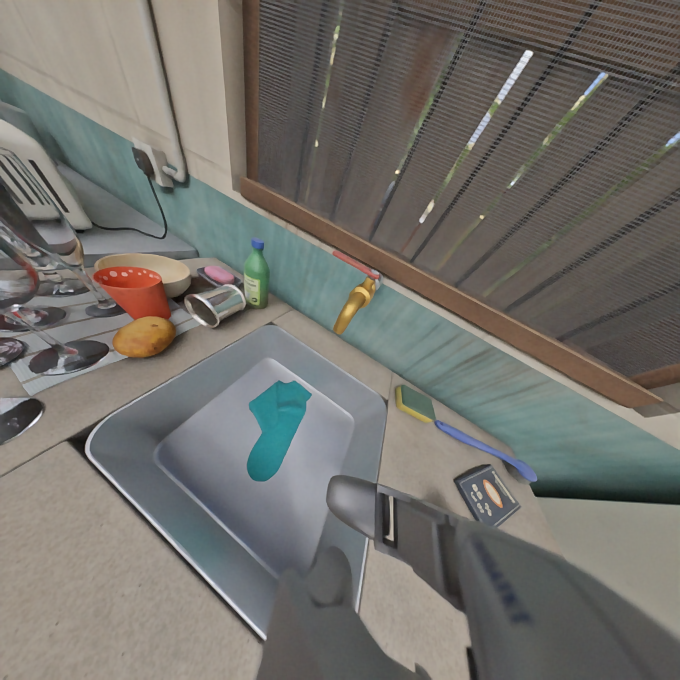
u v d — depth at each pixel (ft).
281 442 1.274
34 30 1.414
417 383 1.536
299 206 1.176
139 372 0.821
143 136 1.481
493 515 0.920
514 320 0.957
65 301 0.935
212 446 1.120
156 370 0.855
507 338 0.992
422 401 1.283
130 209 2.120
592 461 1.174
